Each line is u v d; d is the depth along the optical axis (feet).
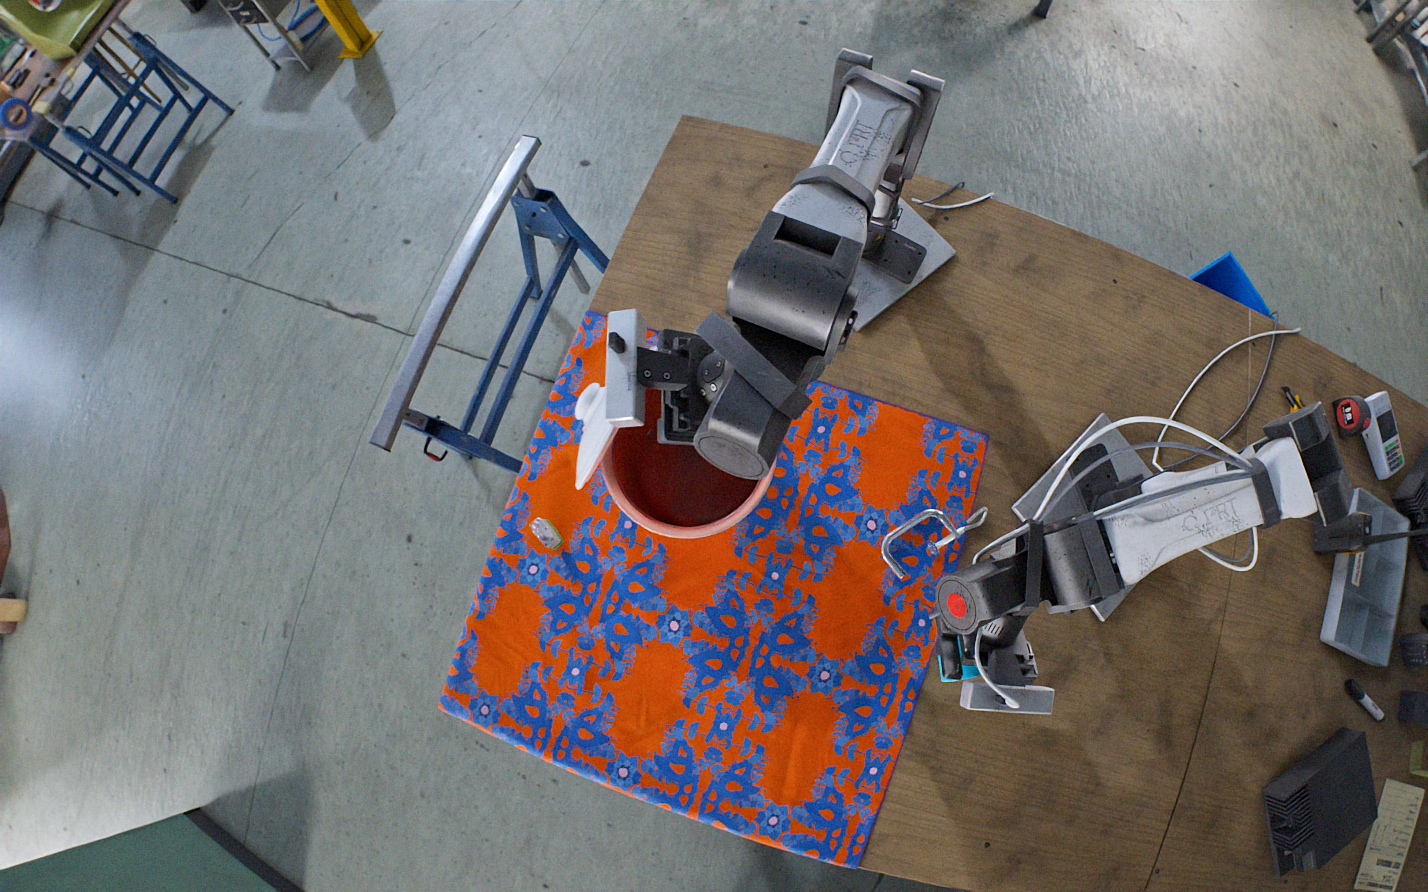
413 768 4.968
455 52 7.190
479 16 7.373
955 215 2.997
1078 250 2.929
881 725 2.410
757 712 2.449
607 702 2.479
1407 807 2.006
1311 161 6.362
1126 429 2.681
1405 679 2.214
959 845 2.254
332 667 5.225
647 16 7.136
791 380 1.290
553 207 4.119
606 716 2.464
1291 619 2.384
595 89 6.813
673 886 4.655
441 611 5.347
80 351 6.422
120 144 7.579
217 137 7.238
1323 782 1.998
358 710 5.115
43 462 5.991
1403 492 2.416
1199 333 2.790
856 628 2.519
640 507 2.301
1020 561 1.654
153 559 5.559
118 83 6.754
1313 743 2.202
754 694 2.469
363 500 5.645
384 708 5.119
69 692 5.123
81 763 4.876
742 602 2.568
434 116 6.878
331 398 5.944
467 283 6.194
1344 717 2.213
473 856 4.744
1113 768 2.289
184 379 6.139
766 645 2.519
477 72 7.040
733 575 2.596
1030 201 6.193
